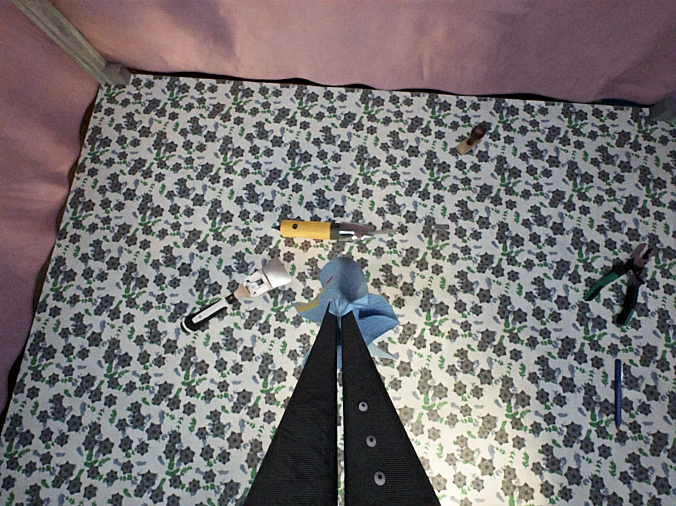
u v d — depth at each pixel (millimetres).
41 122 575
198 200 632
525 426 535
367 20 531
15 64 534
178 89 688
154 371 564
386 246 606
